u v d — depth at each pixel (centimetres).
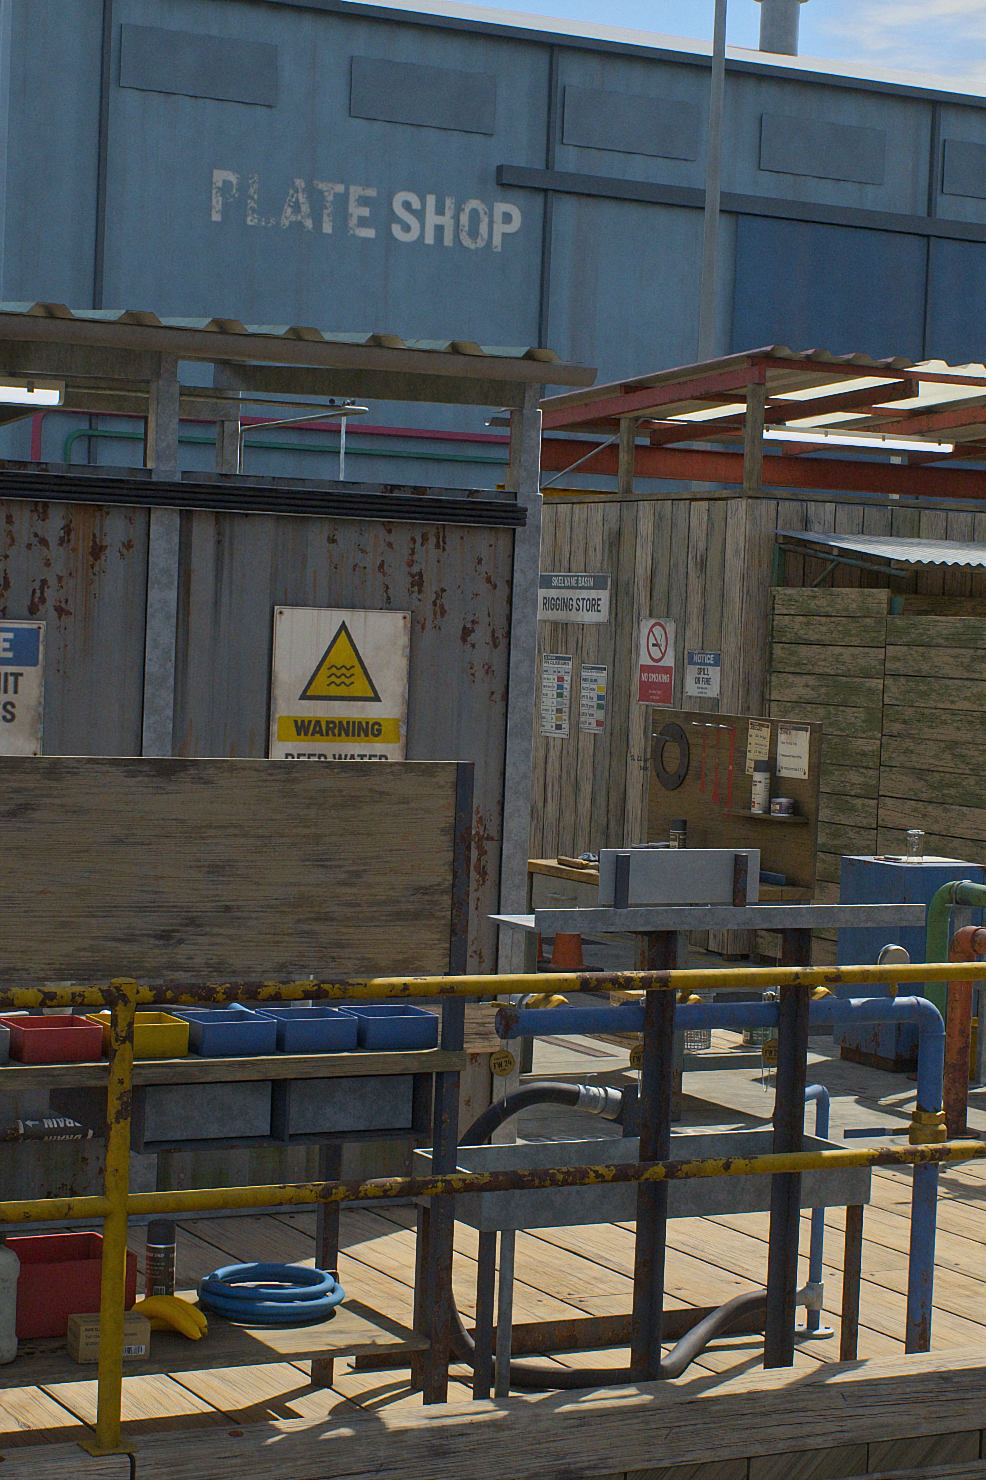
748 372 1553.8
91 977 576.8
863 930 1203.1
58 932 573.0
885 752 1450.5
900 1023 1183.4
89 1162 833.5
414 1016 616.1
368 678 866.0
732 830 1119.0
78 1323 589.6
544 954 1557.3
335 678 860.9
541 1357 706.7
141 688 834.0
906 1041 1185.3
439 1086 618.0
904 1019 679.8
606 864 633.2
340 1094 617.2
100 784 575.4
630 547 1656.6
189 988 565.7
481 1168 679.9
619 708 1664.9
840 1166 641.8
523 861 894.6
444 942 613.9
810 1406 634.7
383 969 607.4
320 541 856.5
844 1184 685.6
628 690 1656.2
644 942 1171.3
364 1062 606.2
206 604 840.5
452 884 614.0
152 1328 615.7
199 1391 663.7
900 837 1438.2
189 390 1098.1
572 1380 672.5
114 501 823.0
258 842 592.3
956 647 1404.1
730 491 1563.5
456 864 613.7
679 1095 1049.6
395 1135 617.8
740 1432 626.3
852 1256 689.8
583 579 1703.3
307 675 856.5
